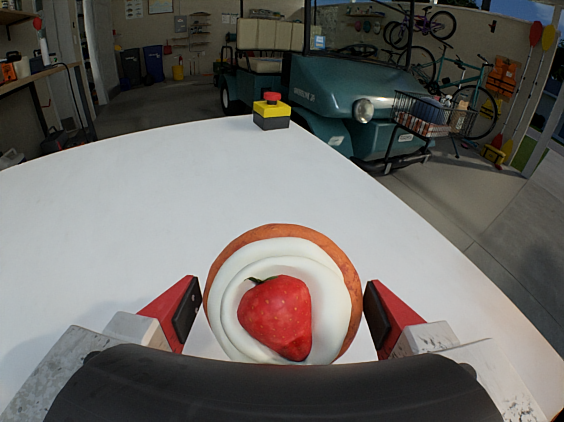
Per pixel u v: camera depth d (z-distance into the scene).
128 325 0.059
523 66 1.840
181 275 0.214
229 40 5.390
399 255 0.250
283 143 0.469
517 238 1.269
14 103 0.929
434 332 0.056
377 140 1.170
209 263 0.229
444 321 0.059
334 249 0.098
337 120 1.240
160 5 4.227
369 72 1.251
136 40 4.509
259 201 0.314
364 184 0.366
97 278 0.196
